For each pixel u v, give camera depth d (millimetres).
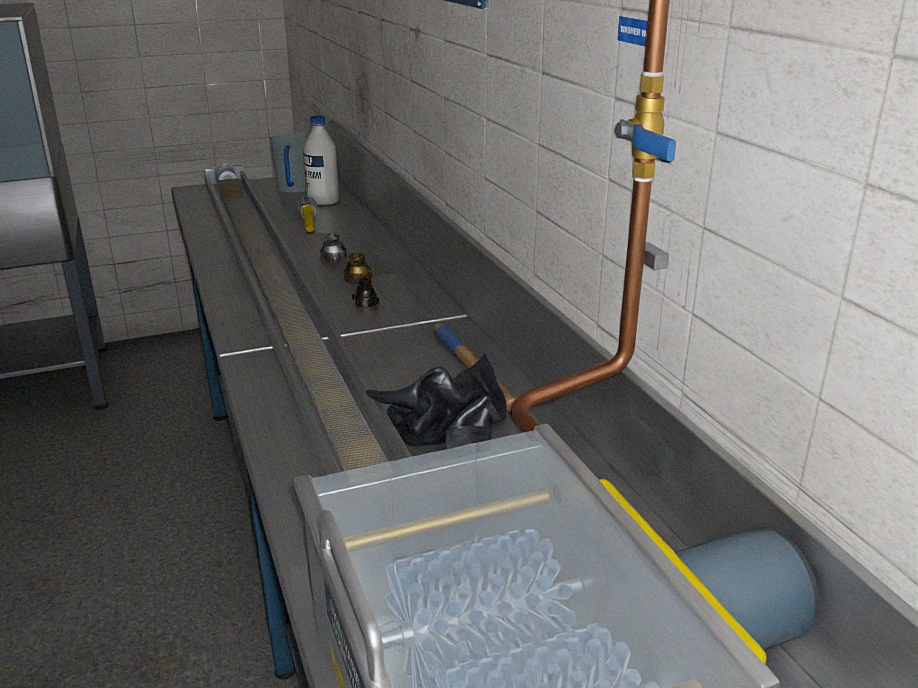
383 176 2156
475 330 1659
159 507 2473
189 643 2004
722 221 944
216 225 2233
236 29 3128
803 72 792
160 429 2855
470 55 1544
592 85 1158
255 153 3347
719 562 844
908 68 683
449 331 1597
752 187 887
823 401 843
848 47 739
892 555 786
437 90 1737
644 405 1130
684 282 1032
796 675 896
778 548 864
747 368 945
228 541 2339
